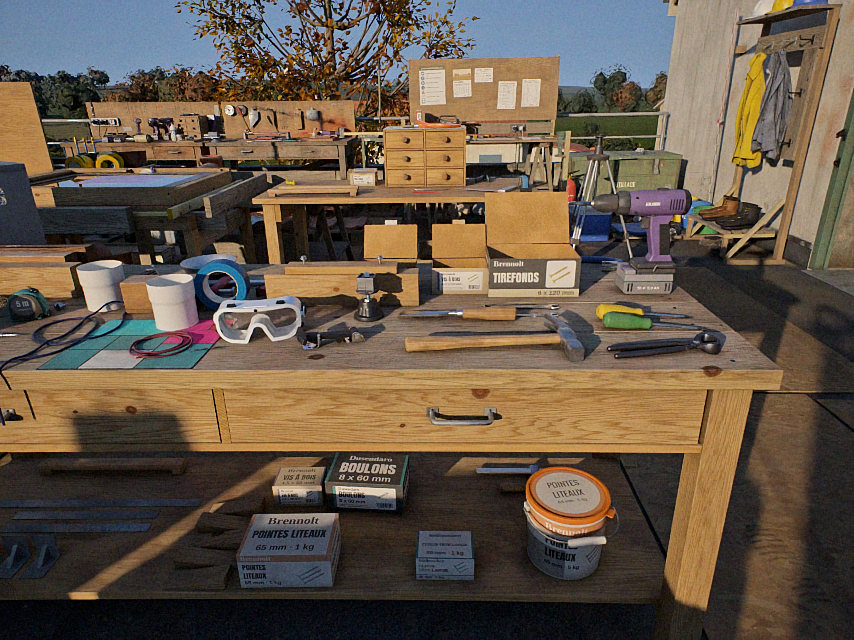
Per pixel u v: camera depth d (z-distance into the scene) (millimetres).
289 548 1341
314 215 6758
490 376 1027
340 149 6361
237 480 1740
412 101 6740
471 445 1105
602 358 1060
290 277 1319
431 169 3055
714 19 5989
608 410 1065
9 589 1377
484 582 1364
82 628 1527
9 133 3336
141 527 1557
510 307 1235
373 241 1490
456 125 3046
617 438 1087
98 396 1084
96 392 1080
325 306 1346
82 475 1780
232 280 1504
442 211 6009
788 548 1738
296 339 1165
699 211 5143
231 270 1290
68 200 2684
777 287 4034
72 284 1415
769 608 1541
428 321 1247
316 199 2794
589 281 1495
